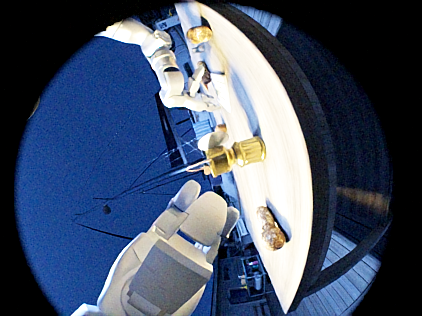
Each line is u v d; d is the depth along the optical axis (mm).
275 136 131
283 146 122
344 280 317
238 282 5403
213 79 259
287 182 140
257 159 194
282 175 149
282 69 64
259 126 165
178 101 232
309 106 71
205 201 66
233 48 91
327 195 89
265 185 233
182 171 4067
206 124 1942
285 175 140
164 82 167
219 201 73
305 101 70
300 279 122
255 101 137
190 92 242
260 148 178
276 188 182
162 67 144
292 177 124
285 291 178
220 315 3603
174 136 3809
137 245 75
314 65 170
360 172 204
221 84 217
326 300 435
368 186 169
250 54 75
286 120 94
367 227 228
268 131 144
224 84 203
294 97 72
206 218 56
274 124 121
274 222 210
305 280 121
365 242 127
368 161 149
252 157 188
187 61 1929
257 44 57
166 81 165
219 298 4669
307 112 73
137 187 4488
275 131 126
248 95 147
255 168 267
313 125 76
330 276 152
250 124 197
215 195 77
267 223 207
